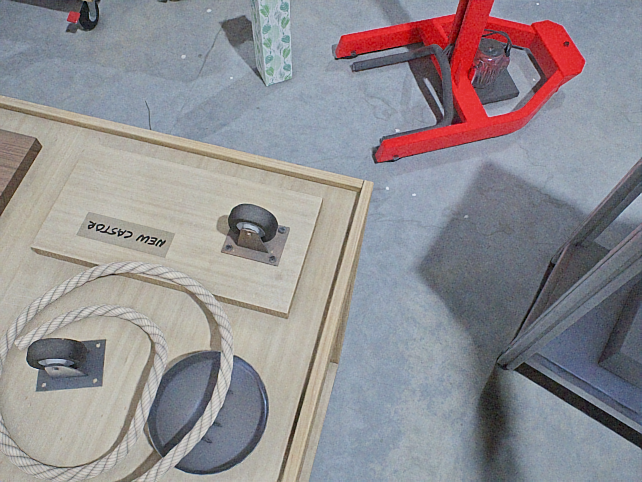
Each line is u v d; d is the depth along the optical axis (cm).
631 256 82.3
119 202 61.8
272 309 56.5
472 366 138.9
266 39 162.4
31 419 53.0
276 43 165.2
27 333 56.8
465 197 161.1
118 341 56.5
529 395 135.9
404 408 134.0
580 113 175.7
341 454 129.1
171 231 60.3
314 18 192.9
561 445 130.8
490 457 129.4
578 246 137.7
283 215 61.4
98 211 61.3
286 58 172.0
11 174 63.2
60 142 67.5
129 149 67.2
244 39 188.0
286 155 166.8
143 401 49.4
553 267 151.2
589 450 130.4
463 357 139.9
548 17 194.8
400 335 142.2
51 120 69.0
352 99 177.0
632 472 128.5
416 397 135.3
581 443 131.1
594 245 137.9
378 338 141.8
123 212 61.2
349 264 59.5
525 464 128.8
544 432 132.1
